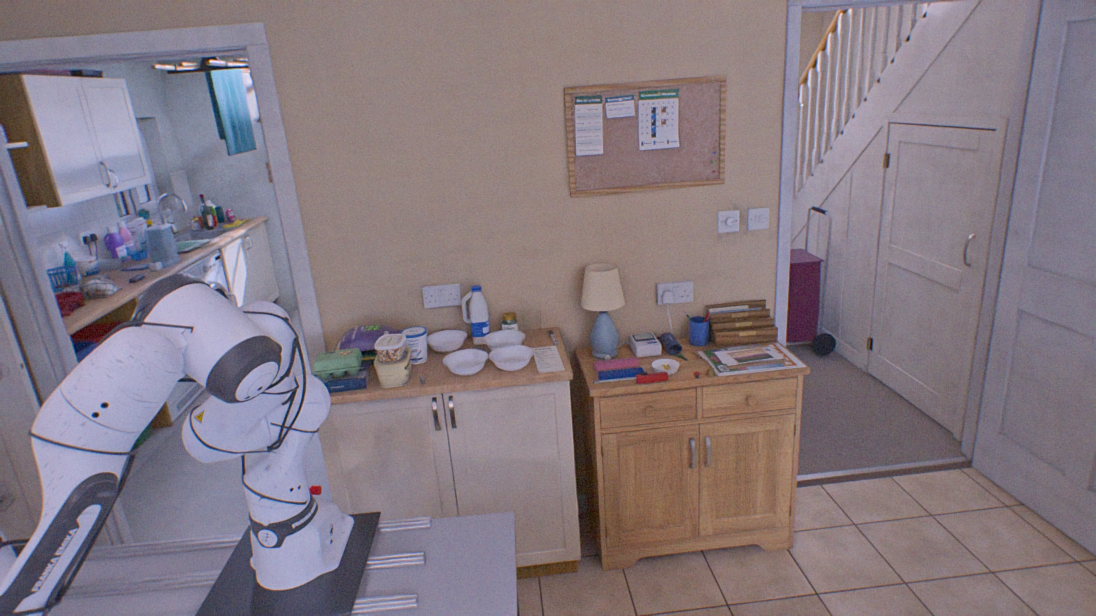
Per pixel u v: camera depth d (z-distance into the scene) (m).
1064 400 2.441
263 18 2.157
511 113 2.314
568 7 2.223
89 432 0.763
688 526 2.460
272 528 1.185
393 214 2.389
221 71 3.520
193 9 2.132
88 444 0.764
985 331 2.819
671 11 2.253
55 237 3.893
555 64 2.275
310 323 2.474
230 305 0.902
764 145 2.422
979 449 2.880
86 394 0.761
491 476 2.284
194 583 1.274
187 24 2.144
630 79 2.311
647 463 2.362
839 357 4.163
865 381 3.821
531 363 2.243
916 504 2.728
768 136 2.413
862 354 3.938
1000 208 2.684
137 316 0.860
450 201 2.392
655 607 2.301
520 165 2.372
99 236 4.325
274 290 5.907
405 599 1.174
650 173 2.409
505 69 2.267
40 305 2.417
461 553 1.310
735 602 2.295
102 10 2.112
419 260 2.450
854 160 3.834
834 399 3.643
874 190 3.672
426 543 1.348
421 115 2.291
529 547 2.389
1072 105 2.283
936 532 2.558
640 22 2.256
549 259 2.490
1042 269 2.476
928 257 3.269
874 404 3.555
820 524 2.654
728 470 2.399
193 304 0.869
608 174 2.397
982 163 2.842
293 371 1.070
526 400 2.205
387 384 2.135
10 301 2.357
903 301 3.508
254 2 2.140
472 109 2.299
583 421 2.668
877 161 3.617
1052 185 2.395
